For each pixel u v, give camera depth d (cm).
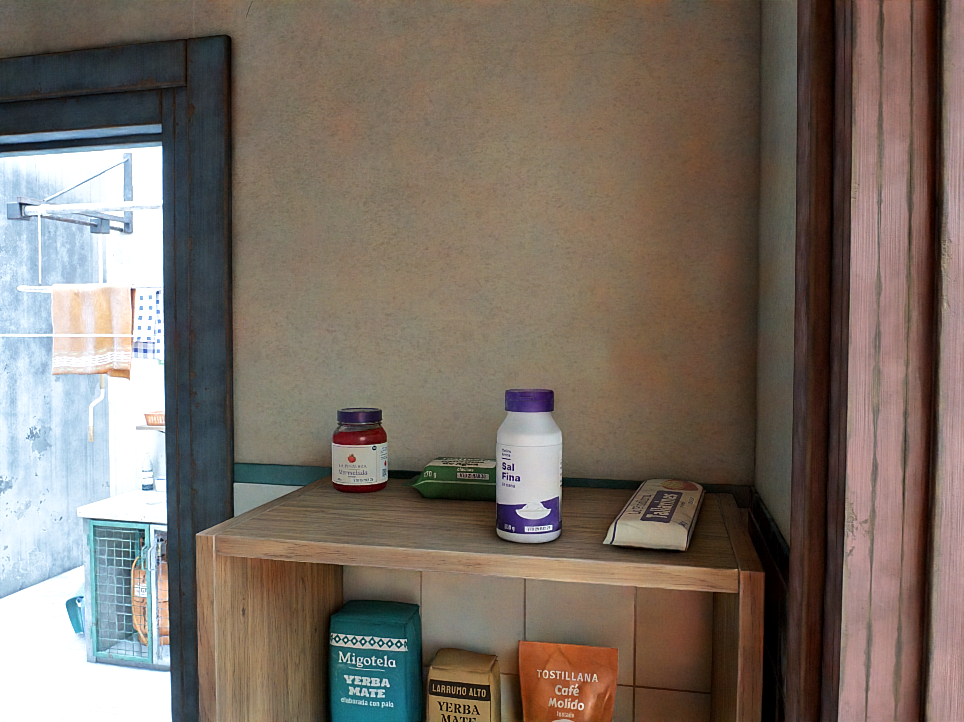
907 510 51.2
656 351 104.8
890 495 51.4
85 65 120.9
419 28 110.4
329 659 103.7
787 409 76.5
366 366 114.0
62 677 408.3
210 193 116.8
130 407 478.7
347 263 114.1
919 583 51.2
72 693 390.5
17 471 540.3
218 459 118.2
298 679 100.5
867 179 51.0
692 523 79.9
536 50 106.8
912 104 50.2
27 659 429.8
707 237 102.8
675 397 104.5
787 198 77.6
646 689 106.0
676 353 104.2
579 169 106.2
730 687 76.2
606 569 72.5
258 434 118.3
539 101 107.0
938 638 49.7
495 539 80.0
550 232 107.4
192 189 117.5
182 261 120.1
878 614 51.8
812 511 57.5
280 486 117.0
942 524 49.5
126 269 475.7
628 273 105.2
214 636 81.6
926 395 50.7
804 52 59.2
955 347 48.9
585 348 106.9
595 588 107.0
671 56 102.9
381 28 111.6
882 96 50.6
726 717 79.8
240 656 86.4
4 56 126.1
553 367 108.0
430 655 112.7
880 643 51.8
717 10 101.4
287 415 117.1
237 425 119.0
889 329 51.0
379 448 102.7
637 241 104.8
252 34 116.1
